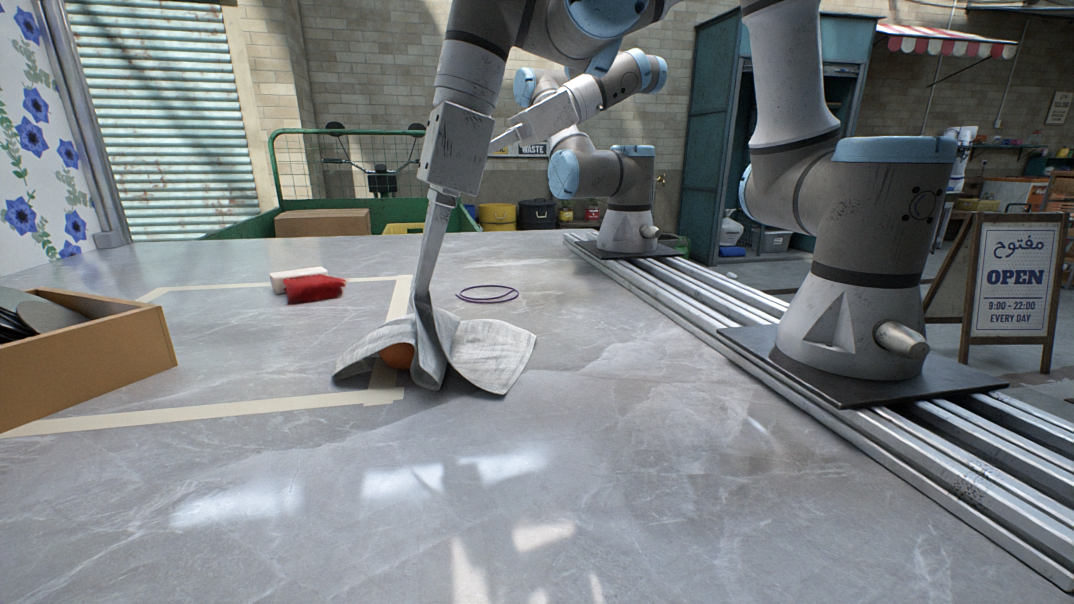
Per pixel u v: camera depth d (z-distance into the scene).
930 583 0.266
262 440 0.394
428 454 0.377
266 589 0.260
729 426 0.418
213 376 0.506
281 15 3.533
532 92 0.965
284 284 0.794
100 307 0.529
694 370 0.526
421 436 0.401
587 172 0.870
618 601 0.255
